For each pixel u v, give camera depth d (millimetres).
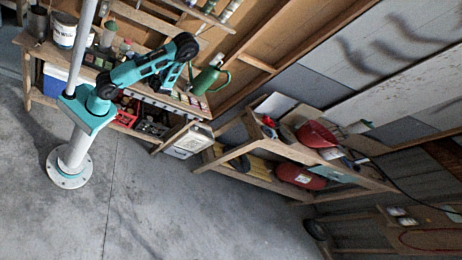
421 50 1247
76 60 826
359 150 1893
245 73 1705
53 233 1416
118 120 1905
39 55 1356
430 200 1811
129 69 804
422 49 1242
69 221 1498
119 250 1490
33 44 1279
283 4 1221
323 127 1616
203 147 1937
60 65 1391
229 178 2357
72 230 1468
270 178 2114
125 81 846
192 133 1813
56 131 1953
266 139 1484
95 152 1954
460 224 1544
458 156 1734
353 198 2257
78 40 750
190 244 1702
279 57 1540
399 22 1158
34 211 1461
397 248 1777
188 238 1729
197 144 1917
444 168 1795
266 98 1604
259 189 2413
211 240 1789
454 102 1469
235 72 1716
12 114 1905
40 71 1920
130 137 2232
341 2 1204
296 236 2151
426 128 1693
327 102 1678
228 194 2196
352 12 1186
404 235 1764
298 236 2160
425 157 1893
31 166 1658
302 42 1423
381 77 1427
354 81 1488
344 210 2314
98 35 1582
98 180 1782
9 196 1467
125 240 1547
